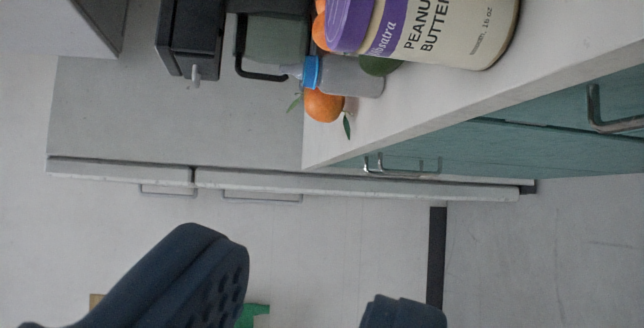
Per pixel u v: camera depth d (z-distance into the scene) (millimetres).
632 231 1081
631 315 1050
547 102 368
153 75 1199
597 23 200
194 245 55
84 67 1151
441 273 2162
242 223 1952
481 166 1007
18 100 1742
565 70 228
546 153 705
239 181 1236
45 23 850
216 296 56
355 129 662
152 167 1179
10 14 795
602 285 1165
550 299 1381
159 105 1197
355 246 2072
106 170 1146
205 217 1913
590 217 1242
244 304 1836
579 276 1262
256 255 1955
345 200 2079
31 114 1753
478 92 315
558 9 229
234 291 63
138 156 1172
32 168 1737
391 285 2100
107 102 1161
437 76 387
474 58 282
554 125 469
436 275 2154
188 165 1226
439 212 2186
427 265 2152
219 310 58
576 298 1263
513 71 272
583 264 1251
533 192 1490
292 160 1279
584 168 933
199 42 806
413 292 2125
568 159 775
